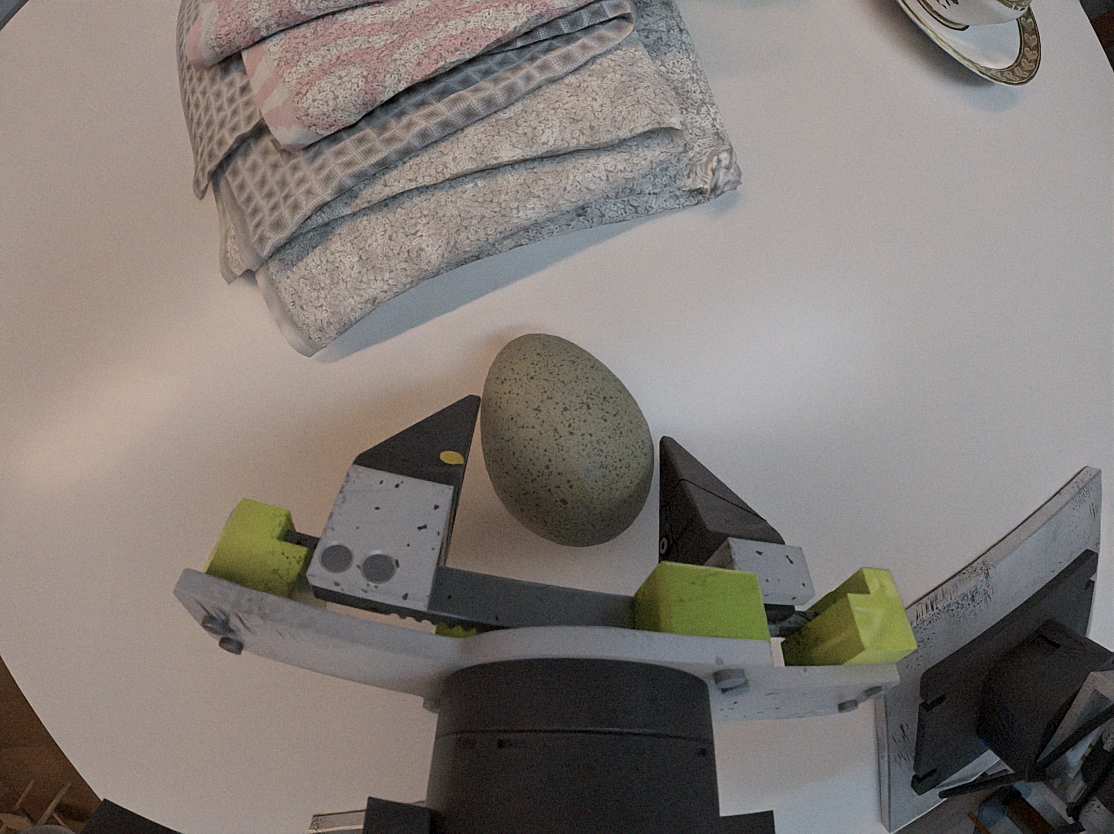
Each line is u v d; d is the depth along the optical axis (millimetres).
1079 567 206
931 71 184
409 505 94
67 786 1085
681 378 202
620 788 56
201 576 73
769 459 209
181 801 230
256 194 152
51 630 208
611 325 198
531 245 192
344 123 139
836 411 207
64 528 199
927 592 225
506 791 57
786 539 214
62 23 152
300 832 234
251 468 200
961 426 212
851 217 195
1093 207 197
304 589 92
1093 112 187
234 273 174
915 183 193
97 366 188
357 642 75
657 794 57
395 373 197
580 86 148
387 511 91
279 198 149
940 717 213
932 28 172
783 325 201
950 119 188
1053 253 201
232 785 227
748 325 200
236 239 166
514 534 208
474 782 60
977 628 215
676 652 73
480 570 210
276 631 76
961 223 197
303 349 177
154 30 163
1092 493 209
